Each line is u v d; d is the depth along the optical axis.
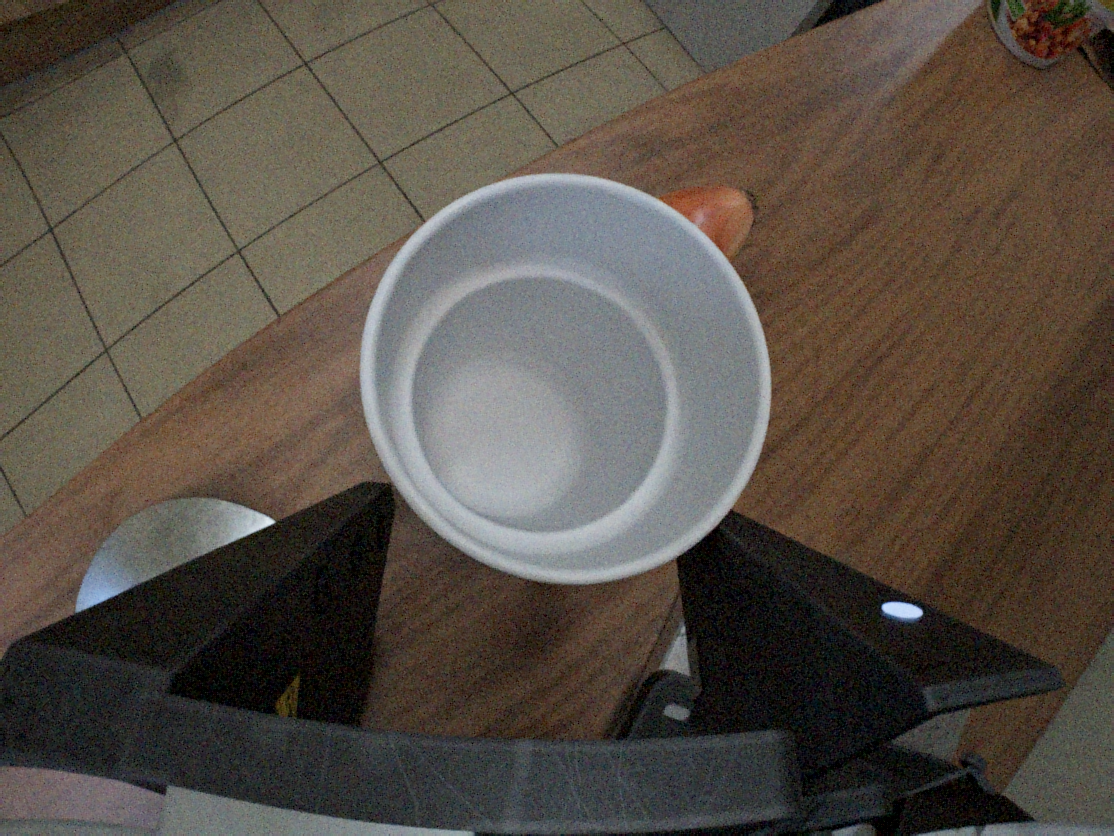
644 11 1.198
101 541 0.192
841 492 0.253
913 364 0.272
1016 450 0.281
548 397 0.229
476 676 0.213
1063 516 0.283
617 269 0.150
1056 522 0.281
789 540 0.102
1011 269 0.301
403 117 1.049
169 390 0.900
